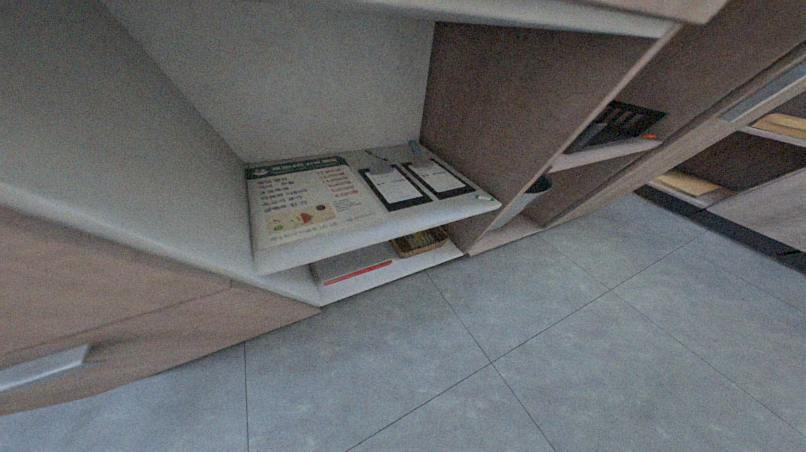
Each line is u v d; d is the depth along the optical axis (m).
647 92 0.431
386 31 0.363
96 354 0.246
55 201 0.112
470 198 0.434
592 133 0.320
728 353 0.611
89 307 0.169
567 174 0.637
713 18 0.338
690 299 0.734
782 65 0.312
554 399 0.505
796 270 0.870
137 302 0.189
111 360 0.278
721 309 0.714
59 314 0.162
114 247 0.139
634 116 0.419
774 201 0.830
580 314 0.666
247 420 0.444
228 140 0.415
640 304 0.706
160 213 0.176
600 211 1.076
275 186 0.404
